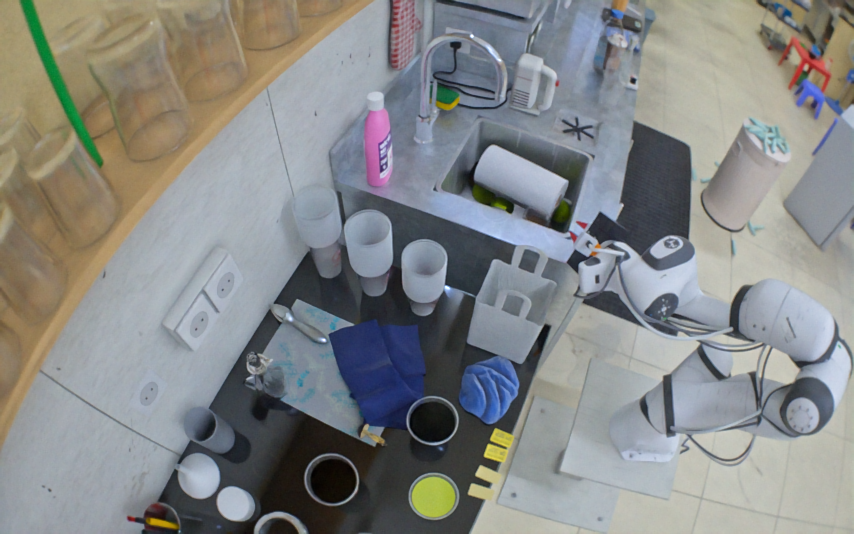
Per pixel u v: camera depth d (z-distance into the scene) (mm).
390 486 883
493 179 1249
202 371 888
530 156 1357
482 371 987
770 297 608
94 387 578
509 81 1420
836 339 526
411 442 936
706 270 2116
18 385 244
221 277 789
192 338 756
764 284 632
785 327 575
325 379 1001
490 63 1392
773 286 616
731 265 2142
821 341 523
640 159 2520
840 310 2003
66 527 523
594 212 1142
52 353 477
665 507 1499
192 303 741
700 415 767
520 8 1202
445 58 1444
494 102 1368
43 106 360
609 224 914
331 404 971
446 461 916
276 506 843
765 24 4529
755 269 2135
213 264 780
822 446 1565
